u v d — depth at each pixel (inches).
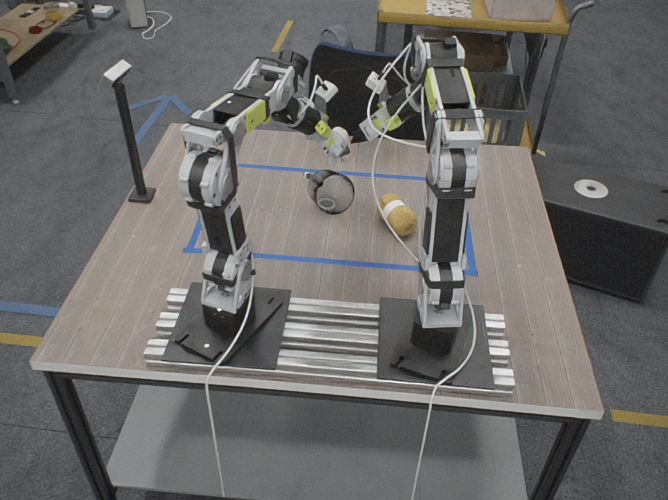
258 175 72.31
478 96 127.94
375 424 72.39
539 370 51.44
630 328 97.65
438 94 43.21
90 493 74.89
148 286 57.76
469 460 69.27
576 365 51.96
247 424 71.97
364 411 73.70
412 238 64.16
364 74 78.23
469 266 61.03
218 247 46.88
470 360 49.64
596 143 140.59
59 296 99.72
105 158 130.71
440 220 45.20
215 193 41.00
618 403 86.79
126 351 51.84
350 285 58.53
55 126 140.05
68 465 77.58
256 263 60.57
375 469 68.10
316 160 75.13
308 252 62.04
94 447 60.75
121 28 183.93
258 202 68.26
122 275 58.80
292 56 49.40
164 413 72.87
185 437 70.53
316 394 51.30
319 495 65.69
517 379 50.67
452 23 102.39
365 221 66.16
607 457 80.36
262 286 58.13
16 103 147.54
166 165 73.33
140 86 156.15
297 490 66.05
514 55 176.68
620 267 99.08
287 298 54.39
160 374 50.51
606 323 98.32
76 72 161.00
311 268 60.22
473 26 102.26
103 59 167.42
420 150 77.48
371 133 49.90
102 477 63.26
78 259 106.52
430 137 43.10
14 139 135.37
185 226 64.69
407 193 70.32
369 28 189.59
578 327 55.25
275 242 63.10
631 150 138.61
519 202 69.48
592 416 49.02
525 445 81.32
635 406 86.49
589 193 99.37
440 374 47.99
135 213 66.13
